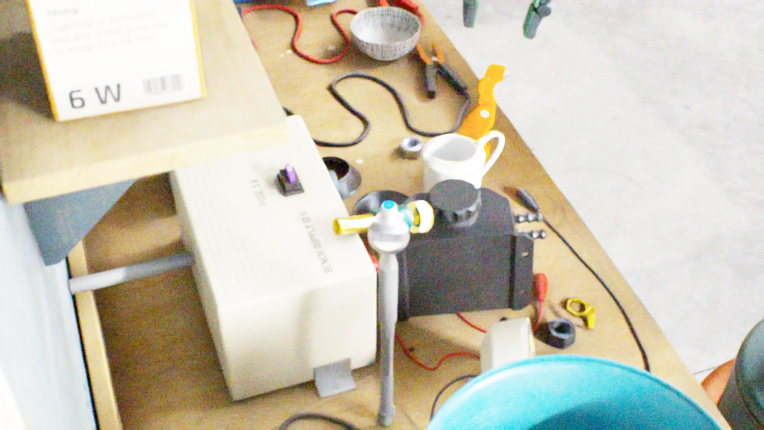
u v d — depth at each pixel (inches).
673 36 127.29
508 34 126.81
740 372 56.60
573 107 115.70
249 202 41.44
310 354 40.57
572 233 48.90
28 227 29.46
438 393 39.66
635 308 45.34
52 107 25.01
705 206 103.51
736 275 96.24
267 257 39.12
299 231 40.22
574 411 33.23
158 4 23.87
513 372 31.77
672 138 111.78
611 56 123.60
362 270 38.68
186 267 46.87
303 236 40.01
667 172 107.44
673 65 122.44
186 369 42.46
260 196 41.72
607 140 111.32
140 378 42.05
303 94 56.95
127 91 25.24
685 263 97.38
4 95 26.23
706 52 124.74
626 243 99.33
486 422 32.51
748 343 57.75
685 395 30.80
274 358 39.95
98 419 37.18
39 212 29.38
